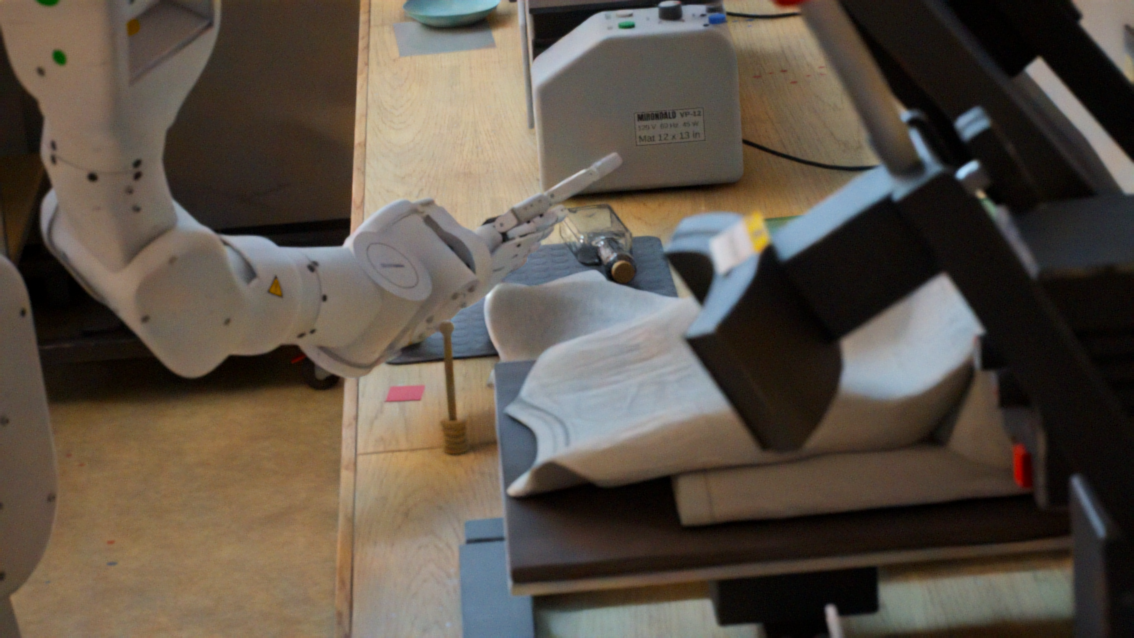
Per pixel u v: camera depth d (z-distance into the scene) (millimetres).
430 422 2763
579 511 2163
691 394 2293
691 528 2124
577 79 3262
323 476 4943
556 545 2114
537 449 2271
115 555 4718
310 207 5790
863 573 2243
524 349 2841
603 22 3303
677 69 3262
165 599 4560
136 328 2461
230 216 5788
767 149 3329
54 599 4587
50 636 4472
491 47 3894
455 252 2853
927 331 2269
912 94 1996
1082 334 1884
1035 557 2419
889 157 1581
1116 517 1598
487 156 3476
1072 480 1685
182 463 5033
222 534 4762
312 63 5707
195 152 5748
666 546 2100
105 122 2316
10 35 2308
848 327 1593
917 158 1584
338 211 5795
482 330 2960
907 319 2295
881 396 2116
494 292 2970
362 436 2744
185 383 5363
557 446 2259
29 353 2478
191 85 2387
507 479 2224
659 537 2114
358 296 2664
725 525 2124
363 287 2669
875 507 2121
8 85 5694
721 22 3266
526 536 2131
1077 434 1584
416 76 3796
